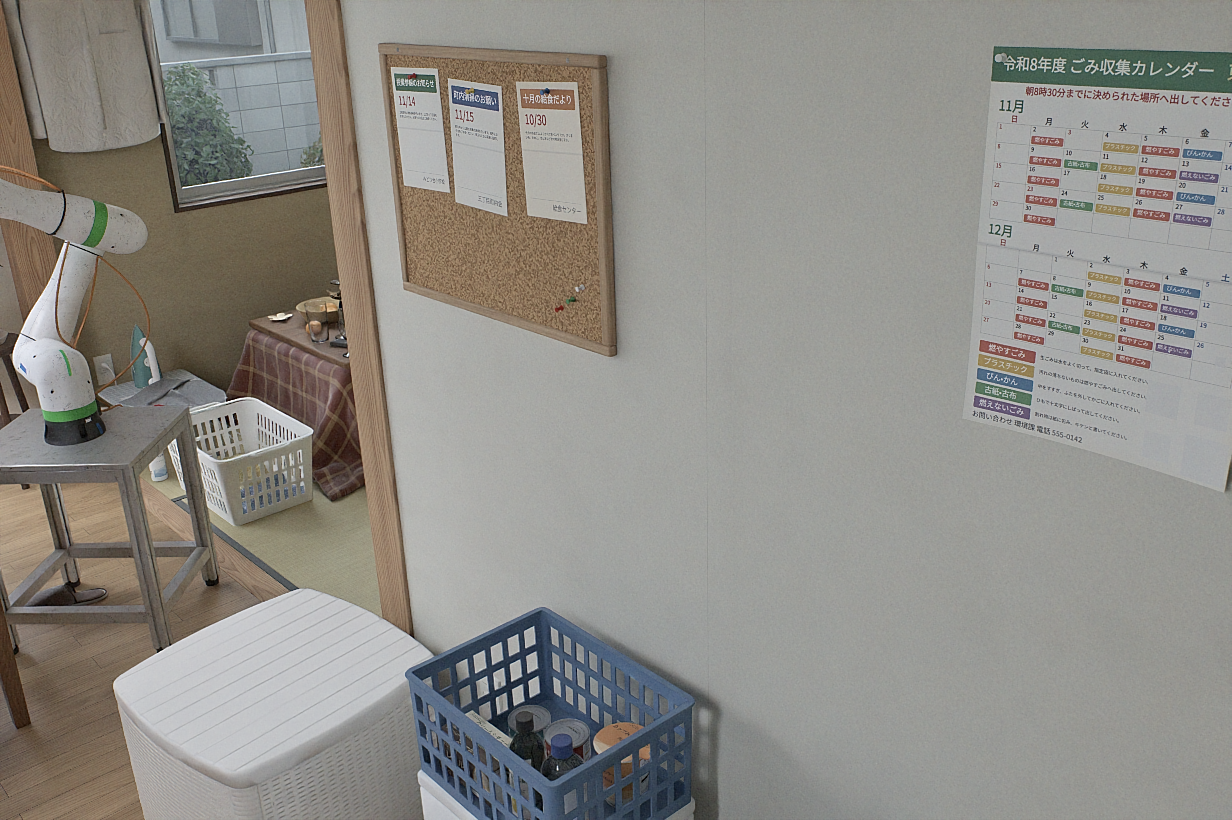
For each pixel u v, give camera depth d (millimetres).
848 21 1324
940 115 1270
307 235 5143
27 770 2716
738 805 1891
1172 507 1195
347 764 2256
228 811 2147
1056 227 1199
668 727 1766
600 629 2051
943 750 1524
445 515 2361
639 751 1813
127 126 4418
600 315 1788
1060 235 1198
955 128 1260
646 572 1903
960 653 1457
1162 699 1264
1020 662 1392
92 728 2859
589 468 1942
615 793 1723
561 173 1762
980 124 1237
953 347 1340
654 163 1625
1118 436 1216
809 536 1600
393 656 2433
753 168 1491
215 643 2502
